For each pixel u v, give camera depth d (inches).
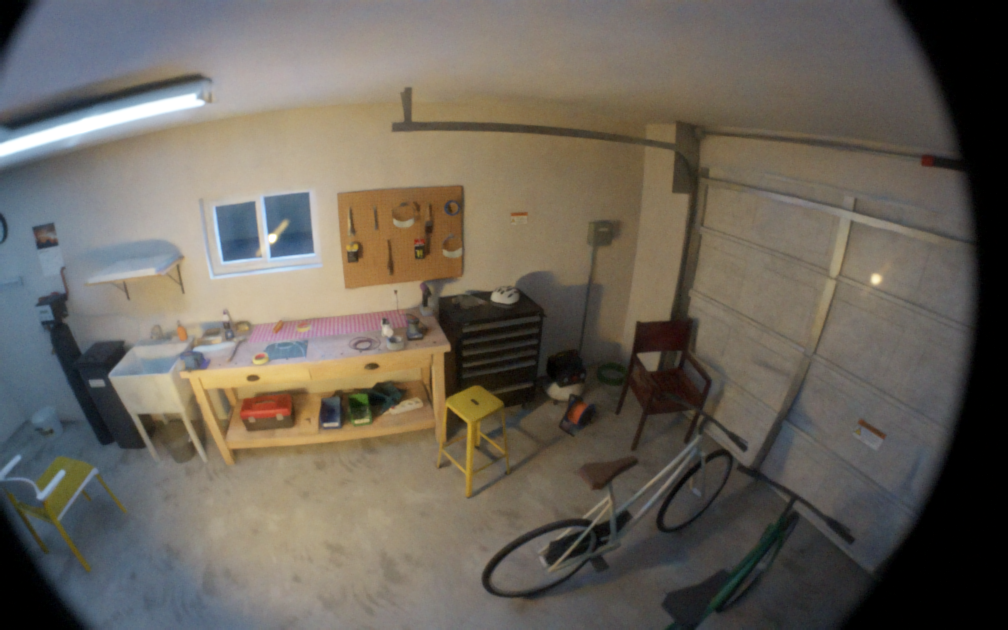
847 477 51.91
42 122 29.46
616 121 115.19
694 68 37.52
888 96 22.37
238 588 53.48
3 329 68.25
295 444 93.63
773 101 42.81
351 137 93.89
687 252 107.52
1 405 68.12
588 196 121.29
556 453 101.32
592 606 54.60
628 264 136.31
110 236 77.95
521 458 100.23
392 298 112.42
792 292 71.75
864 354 51.72
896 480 39.87
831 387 59.78
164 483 75.53
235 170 86.53
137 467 77.78
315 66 45.22
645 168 123.98
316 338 95.39
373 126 94.66
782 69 27.81
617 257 133.45
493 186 110.51
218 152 83.25
